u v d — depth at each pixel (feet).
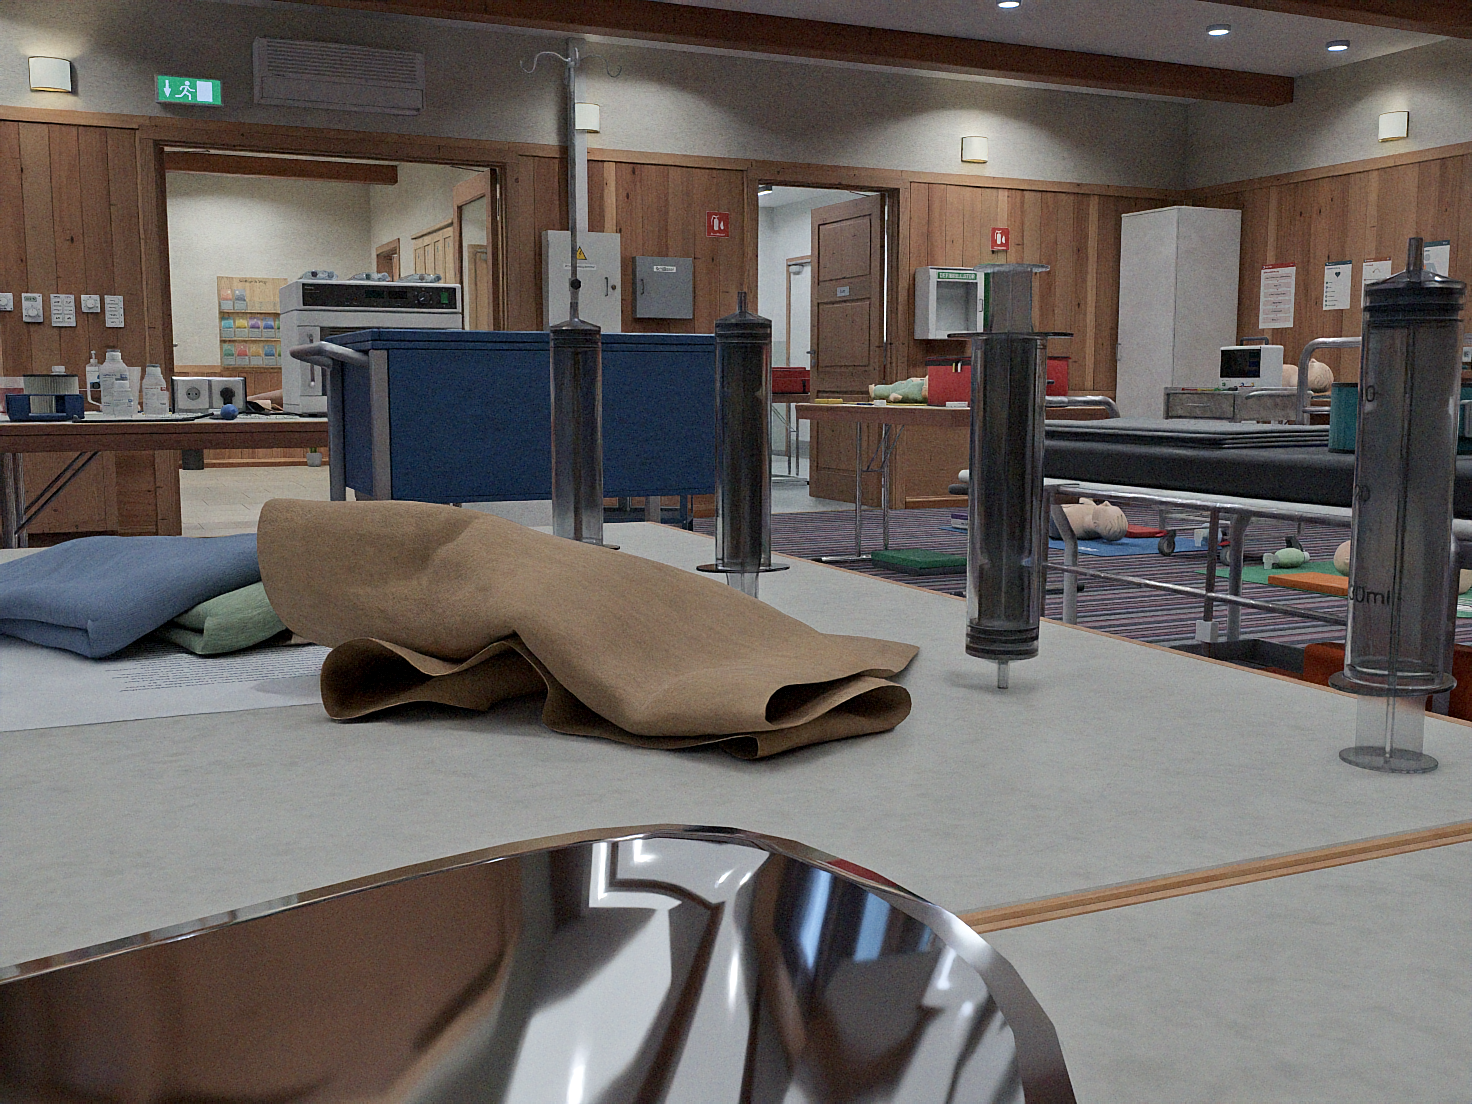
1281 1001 0.769
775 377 37.632
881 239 30.833
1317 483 7.740
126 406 13.010
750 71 28.687
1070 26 26.085
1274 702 1.486
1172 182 33.382
